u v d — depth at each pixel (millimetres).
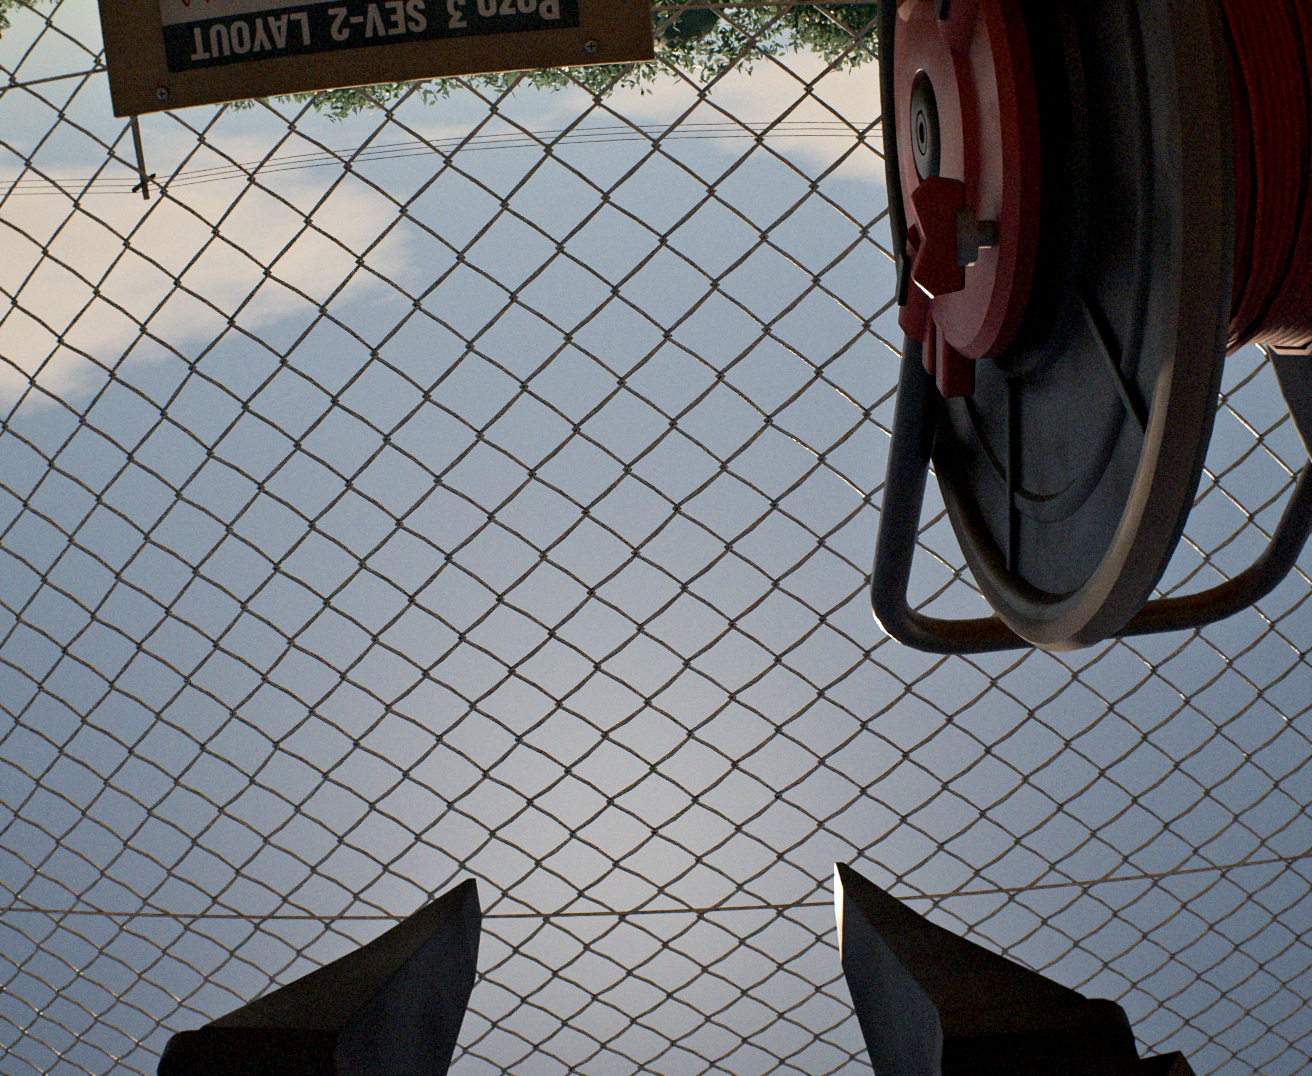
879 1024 231
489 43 673
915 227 486
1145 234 334
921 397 535
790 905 1286
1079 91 366
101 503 1113
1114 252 361
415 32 670
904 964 211
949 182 393
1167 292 309
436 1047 238
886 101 592
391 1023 217
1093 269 380
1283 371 588
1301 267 400
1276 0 377
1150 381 345
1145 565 352
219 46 672
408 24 668
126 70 677
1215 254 294
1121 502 375
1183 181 291
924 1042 201
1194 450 321
